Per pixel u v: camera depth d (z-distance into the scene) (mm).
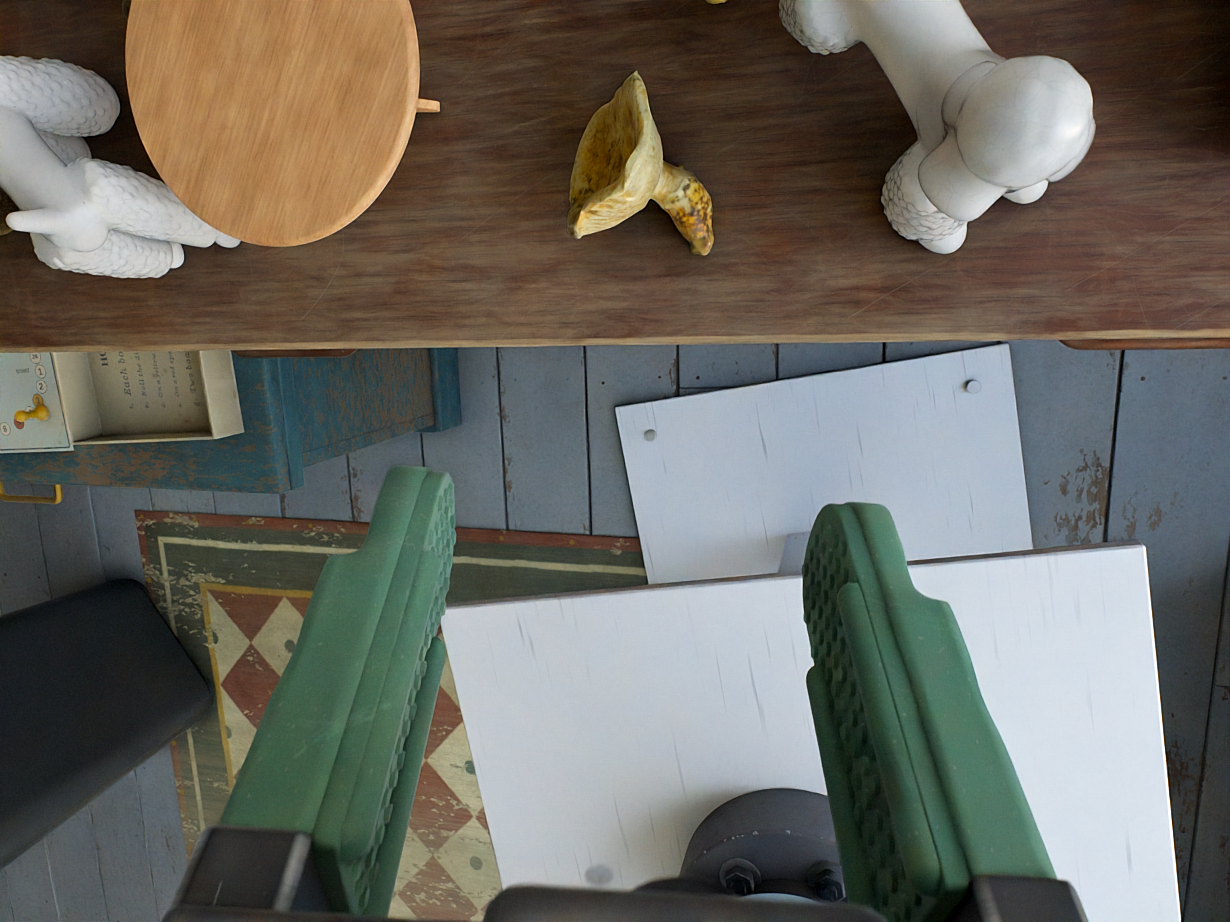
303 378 965
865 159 297
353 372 1063
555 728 576
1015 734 488
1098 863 490
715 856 509
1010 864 97
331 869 96
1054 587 466
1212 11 261
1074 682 473
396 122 275
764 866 501
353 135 280
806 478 1190
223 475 922
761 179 308
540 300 342
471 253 346
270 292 377
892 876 109
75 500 1612
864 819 122
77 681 1385
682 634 535
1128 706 467
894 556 138
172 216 341
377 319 365
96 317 408
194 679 1572
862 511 146
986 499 1128
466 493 1368
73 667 1393
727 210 314
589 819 584
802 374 1177
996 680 485
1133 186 276
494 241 342
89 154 387
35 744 1277
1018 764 491
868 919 61
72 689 1371
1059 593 466
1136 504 1091
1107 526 1107
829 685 143
